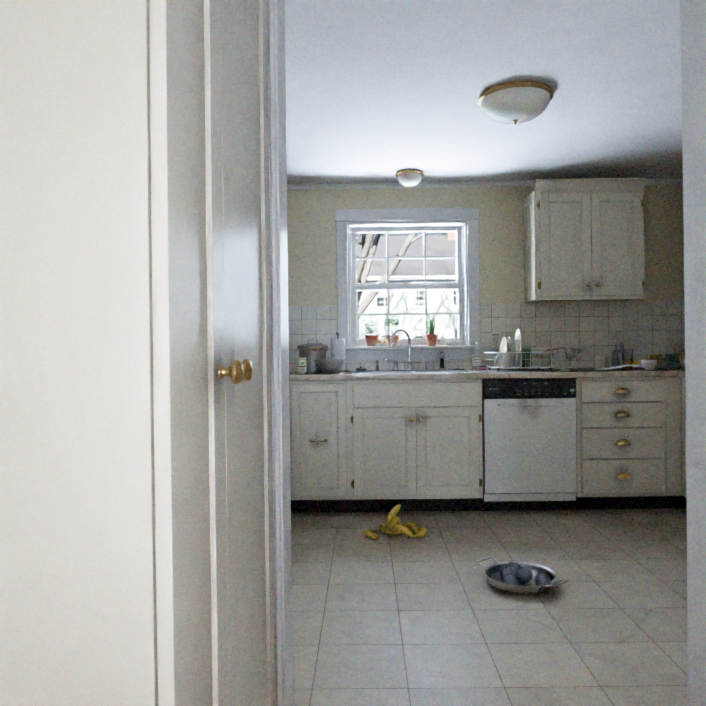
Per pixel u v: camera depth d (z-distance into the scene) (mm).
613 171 4510
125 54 667
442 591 2852
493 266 4773
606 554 3325
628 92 3098
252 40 1247
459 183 4755
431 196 4777
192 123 799
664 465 4163
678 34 2519
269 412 1362
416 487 4162
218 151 906
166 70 669
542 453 4145
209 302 864
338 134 3669
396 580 2995
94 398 668
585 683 2054
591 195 4433
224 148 946
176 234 698
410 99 3162
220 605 885
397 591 2859
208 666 845
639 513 4127
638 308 4754
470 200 4774
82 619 668
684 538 3579
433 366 4770
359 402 4164
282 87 1502
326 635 2426
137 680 668
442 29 2465
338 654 2274
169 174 675
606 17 2384
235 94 1074
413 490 4160
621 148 3983
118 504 668
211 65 869
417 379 4149
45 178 668
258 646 1234
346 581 2989
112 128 667
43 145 668
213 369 865
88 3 667
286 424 1505
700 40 1463
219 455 891
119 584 668
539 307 4761
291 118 3404
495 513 4178
